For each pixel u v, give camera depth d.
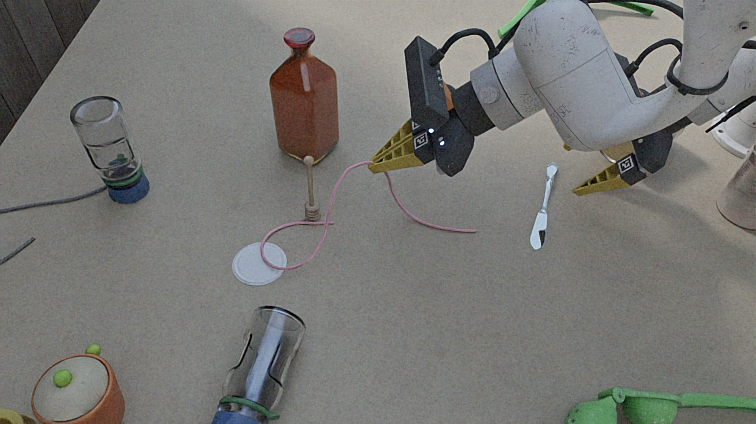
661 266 0.744
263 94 0.963
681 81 0.435
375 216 0.790
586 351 0.661
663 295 0.714
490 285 0.718
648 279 0.730
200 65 1.014
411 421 0.603
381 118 0.929
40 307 0.683
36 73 1.152
